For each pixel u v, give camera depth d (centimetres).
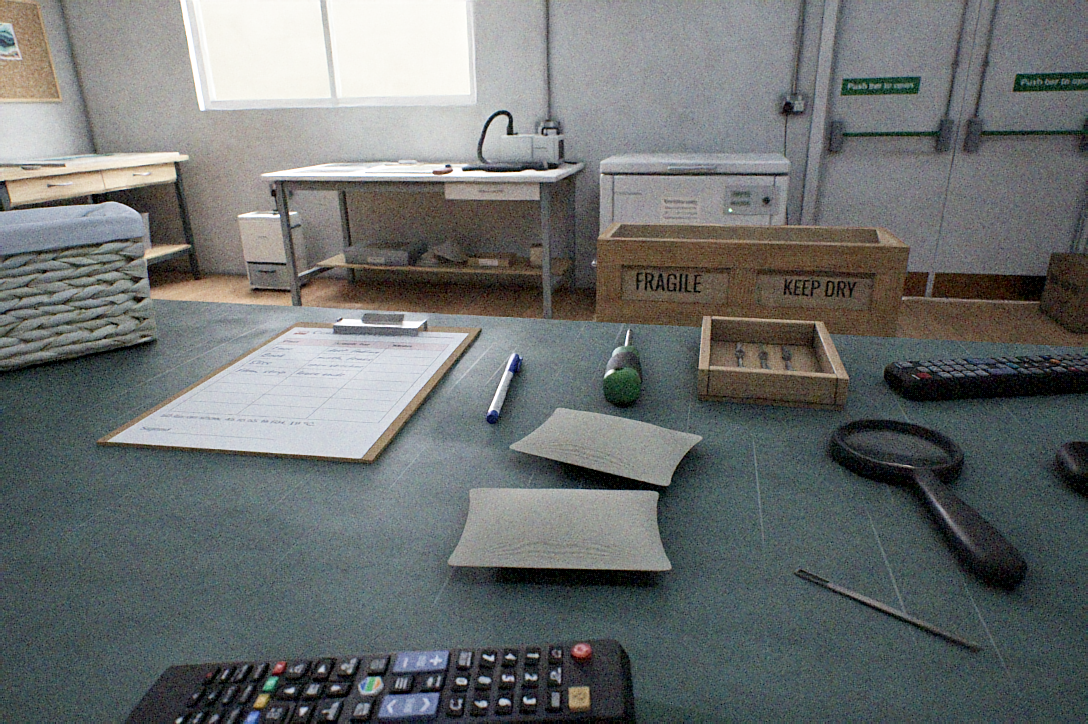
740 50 387.9
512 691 26.3
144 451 53.2
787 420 56.2
